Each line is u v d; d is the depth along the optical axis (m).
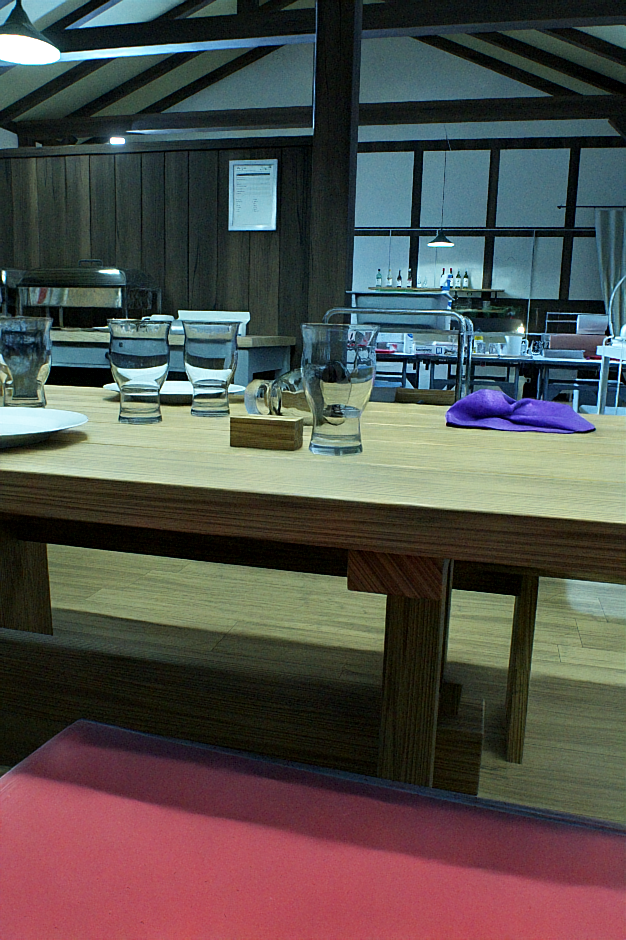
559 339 5.977
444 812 0.628
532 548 0.583
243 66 10.843
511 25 6.056
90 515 0.679
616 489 0.682
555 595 2.558
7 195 3.830
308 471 0.725
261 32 6.485
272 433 0.846
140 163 3.620
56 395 1.400
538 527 0.579
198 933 0.491
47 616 2.051
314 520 0.625
